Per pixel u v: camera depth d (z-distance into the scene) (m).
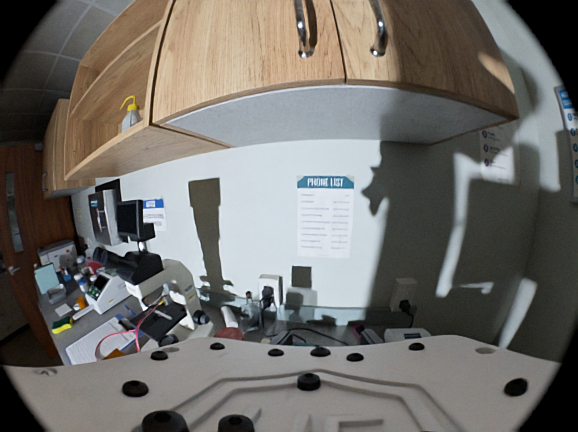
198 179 0.597
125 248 0.825
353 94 0.199
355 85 0.178
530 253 0.302
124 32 0.290
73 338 0.315
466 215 0.401
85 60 0.295
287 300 0.615
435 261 0.459
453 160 0.382
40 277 0.441
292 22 0.154
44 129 0.857
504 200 0.336
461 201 0.399
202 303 0.705
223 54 0.185
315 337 0.524
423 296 0.490
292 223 0.550
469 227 0.403
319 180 0.503
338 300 0.569
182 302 0.464
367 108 0.239
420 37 0.117
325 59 0.161
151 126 0.247
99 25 0.307
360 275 0.533
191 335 0.464
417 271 0.482
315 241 0.544
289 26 0.157
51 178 0.515
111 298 0.566
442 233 0.437
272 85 0.186
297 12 0.117
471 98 0.120
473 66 0.101
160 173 0.638
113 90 0.368
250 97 0.213
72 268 0.802
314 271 0.567
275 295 0.578
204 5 0.165
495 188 0.344
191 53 0.194
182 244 0.680
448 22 0.088
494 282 0.393
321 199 0.513
